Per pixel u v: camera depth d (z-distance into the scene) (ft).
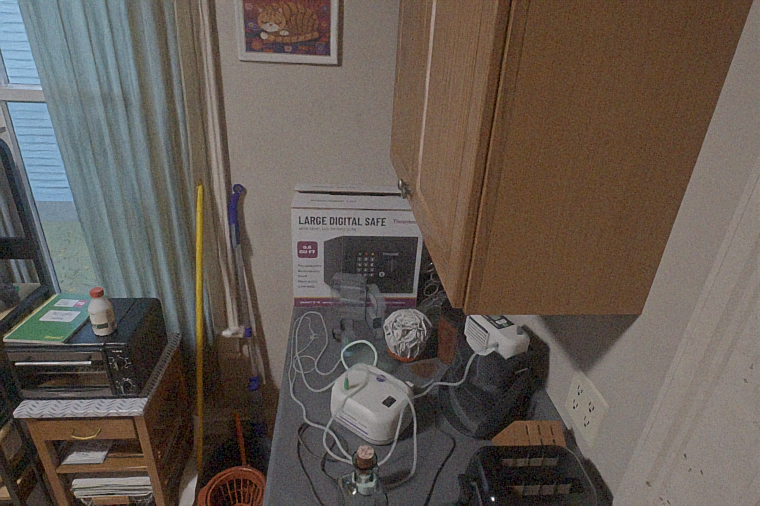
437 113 2.715
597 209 2.122
